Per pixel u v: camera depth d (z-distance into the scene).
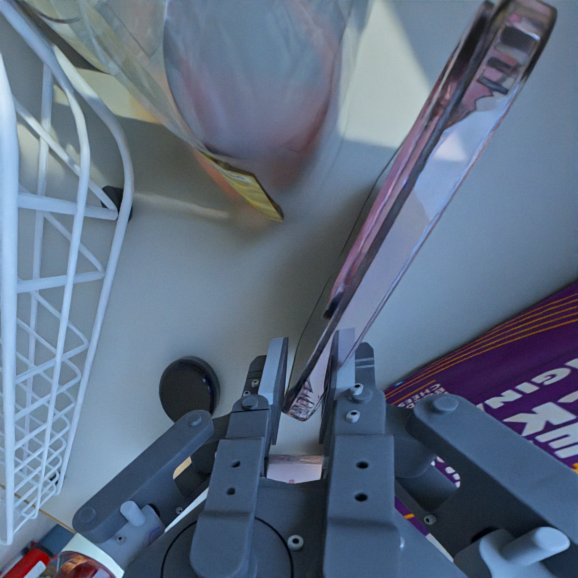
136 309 0.206
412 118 0.121
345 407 0.071
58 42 0.134
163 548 0.066
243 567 0.052
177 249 0.175
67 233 0.169
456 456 0.058
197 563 0.052
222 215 0.159
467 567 0.057
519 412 0.102
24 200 0.100
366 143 0.129
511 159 0.121
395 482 0.079
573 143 0.115
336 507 0.053
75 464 0.354
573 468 0.078
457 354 0.156
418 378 0.167
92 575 0.332
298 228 0.154
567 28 0.100
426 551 0.051
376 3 0.107
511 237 0.135
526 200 0.127
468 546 0.059
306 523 0.059
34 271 0.191
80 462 0.348
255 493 0.060
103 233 0.180
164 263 0.182
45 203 0.108
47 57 0.097
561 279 0.140
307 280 0.168
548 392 0.099
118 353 0.234
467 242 0.140
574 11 0.098
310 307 0.176
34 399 0.297
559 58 0.104
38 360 0.262
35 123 0.141
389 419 0.072
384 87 0.118
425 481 0.076
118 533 0.081
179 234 0.170
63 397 0.284
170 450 0.081
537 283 0.143
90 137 0.152
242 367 0.213
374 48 0.113
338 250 0.155
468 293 0.153
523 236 0.134
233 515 0.056
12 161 0.088
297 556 0.056
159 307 0.201
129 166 0.141
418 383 0.162
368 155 0.131
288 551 0.057
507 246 0.138
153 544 0.069
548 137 0.115
